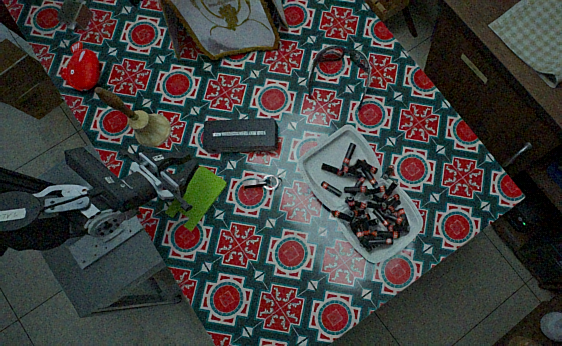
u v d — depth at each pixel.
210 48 0.746
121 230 0.932
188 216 0.714
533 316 1.279
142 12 0.802
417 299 1.397
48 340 1.343
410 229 0.703
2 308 1.362
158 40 0.790
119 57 0.780
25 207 0.485
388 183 0.713
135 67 0.776
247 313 0.682
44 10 0.798
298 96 0.770
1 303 1.365
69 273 0.930
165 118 0.749
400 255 0.709
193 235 0.709
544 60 0.753
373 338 1.366
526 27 0.772
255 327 0.678
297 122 0.759
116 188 0.500
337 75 0.781
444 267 1.423
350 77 0.781
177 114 0.757
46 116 1.512
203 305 0.684
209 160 0.739
